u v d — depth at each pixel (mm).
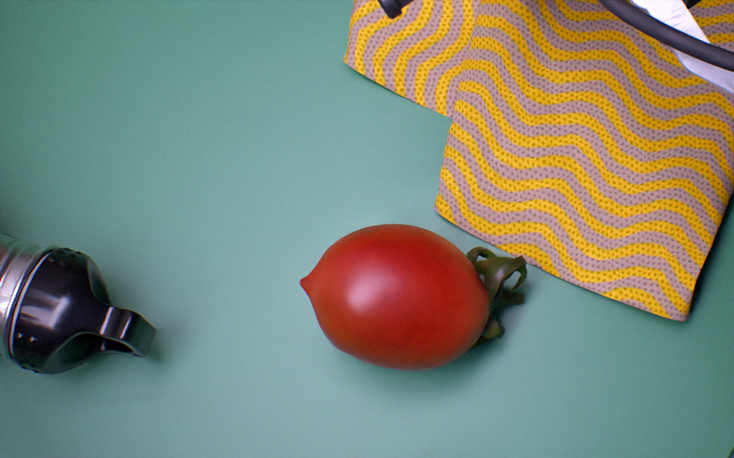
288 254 603
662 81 604
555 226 599
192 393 587
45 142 621
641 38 610
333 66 627
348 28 633
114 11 638
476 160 604
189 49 632
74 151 619
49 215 611
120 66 630
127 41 634
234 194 612
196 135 620
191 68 629
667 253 582
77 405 587
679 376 584
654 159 596
